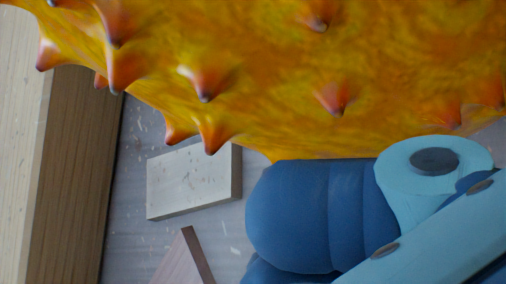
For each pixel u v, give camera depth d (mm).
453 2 189
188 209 354
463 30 195
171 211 359
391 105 200
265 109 198
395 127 206
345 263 120
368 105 198
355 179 119
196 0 181
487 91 203
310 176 120
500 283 76
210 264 346
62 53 207
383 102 199
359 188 119
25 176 384
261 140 209
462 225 78
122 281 386
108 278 394
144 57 189
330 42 187
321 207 119
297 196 119
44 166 382
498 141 261
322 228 118
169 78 193
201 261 347
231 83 190
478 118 215
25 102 391
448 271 76
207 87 186
